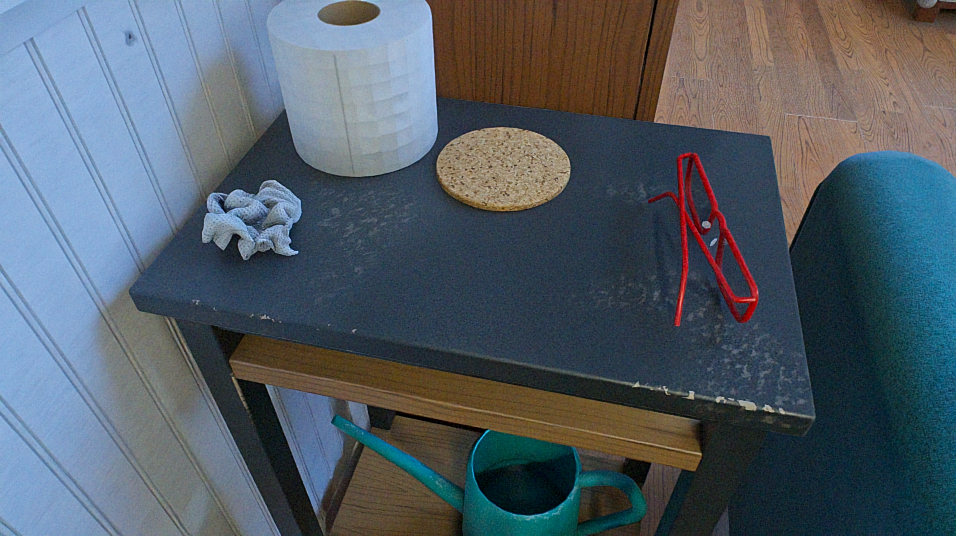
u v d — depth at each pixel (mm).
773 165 491
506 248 425
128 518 478
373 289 399
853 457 496
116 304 430
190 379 528
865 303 534
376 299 393
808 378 350
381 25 438
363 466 863
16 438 368
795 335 371
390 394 435
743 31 2201
